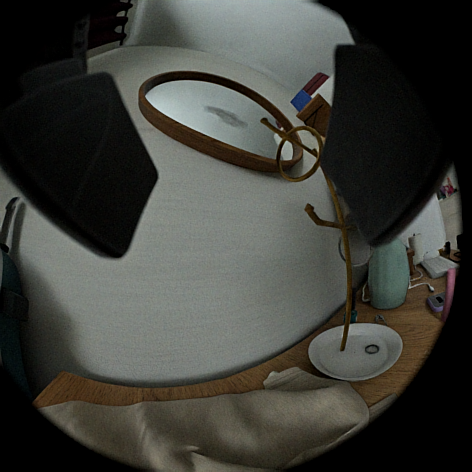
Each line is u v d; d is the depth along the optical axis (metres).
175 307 0.143
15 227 0.070
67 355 0.066
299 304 0.201
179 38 0.500
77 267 0.113
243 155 0.203
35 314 0.062
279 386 0.069
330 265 0.263
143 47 0.434
